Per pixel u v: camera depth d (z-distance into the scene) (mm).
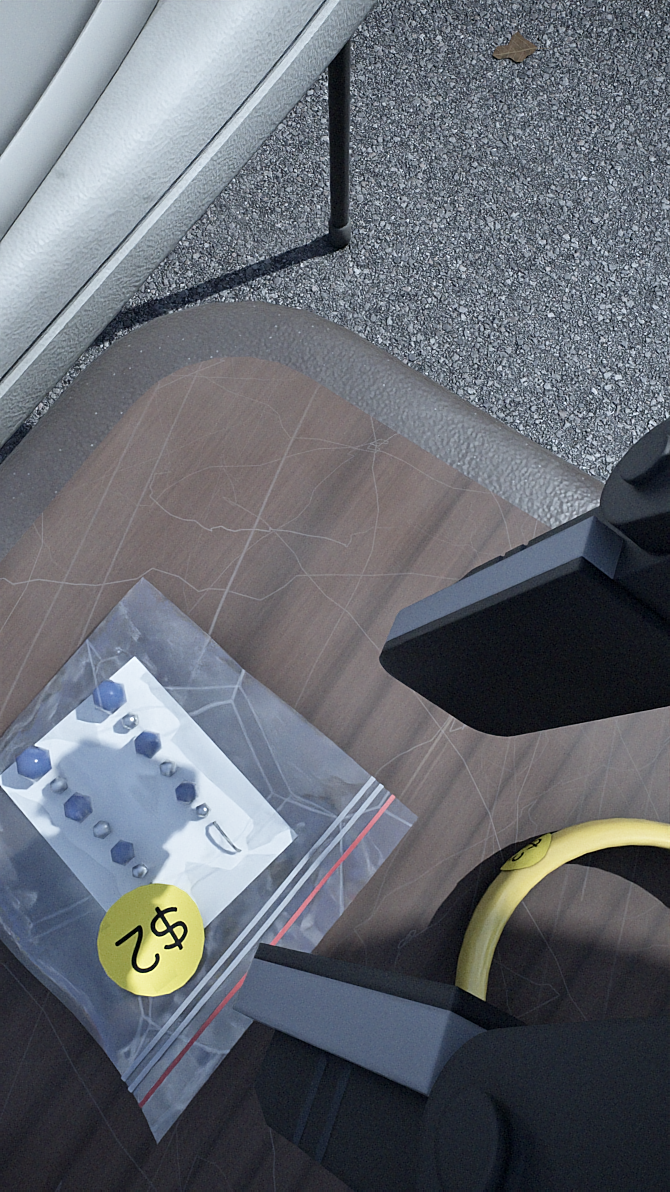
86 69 217
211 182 263
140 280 261
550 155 1102
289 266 1067
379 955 172
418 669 98
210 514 197
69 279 231
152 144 230
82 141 224
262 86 259
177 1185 162
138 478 199
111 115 226
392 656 98
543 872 161
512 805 179
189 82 232
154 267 265
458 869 176
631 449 72
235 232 1081
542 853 163
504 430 203
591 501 196
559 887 174
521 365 1026
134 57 230
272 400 204
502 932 172
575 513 195
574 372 1022
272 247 1074
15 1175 163
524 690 92
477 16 1158
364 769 181
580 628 77
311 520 196
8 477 201
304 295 1056
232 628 190
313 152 1110
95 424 203
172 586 192
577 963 171
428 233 1076
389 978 59
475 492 197
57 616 191
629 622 73
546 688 89
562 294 1050
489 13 1159
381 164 1104
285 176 1101
